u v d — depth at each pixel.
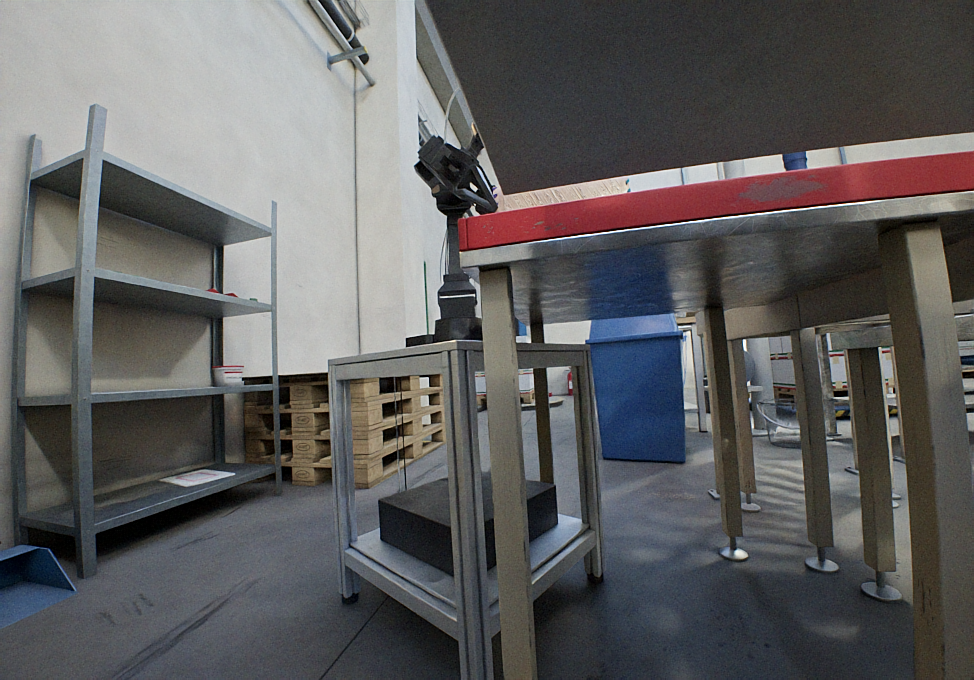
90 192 1.036
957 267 0.458
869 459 0.718
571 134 0.288
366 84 3.357
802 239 0.418
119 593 0.877
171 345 1.630
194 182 1.784
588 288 0.638
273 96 2.351
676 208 0.412
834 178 0.374
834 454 1.751
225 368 1.559
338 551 0.855
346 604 0.838
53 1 1.196
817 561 0.835
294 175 2.525
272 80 2.345
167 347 1.611
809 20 0.186
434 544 0.725
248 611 0.814
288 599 0.863
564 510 1.352
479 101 0.246
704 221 0.404
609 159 0.327
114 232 1.418
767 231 0.389
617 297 0.741
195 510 1.517
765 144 0.308
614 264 0.492
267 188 2.273
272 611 0.815
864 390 0.727
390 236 3.192
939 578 0.344
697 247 0.434
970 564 0.336
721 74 0.228
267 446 1.995
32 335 1.144
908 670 0.517
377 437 1.865
